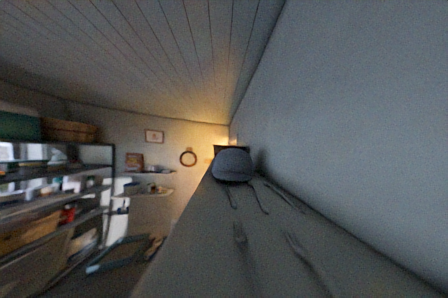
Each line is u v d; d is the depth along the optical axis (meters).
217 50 0.555
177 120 1.998
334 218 0.178
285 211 0.189
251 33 0.479
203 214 0.162
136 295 0.085
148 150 1.981
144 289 0.087
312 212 0.197
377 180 0.141
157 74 0.796
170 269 0.096
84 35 0.645
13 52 0.952
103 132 1.886
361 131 0.155
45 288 1.591
